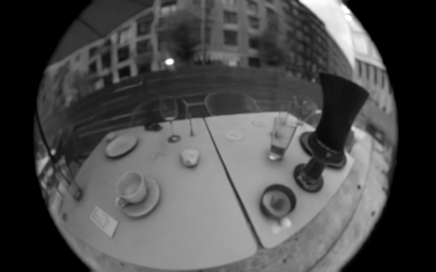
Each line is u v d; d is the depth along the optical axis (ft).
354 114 0.375
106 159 1.222
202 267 0.383
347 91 0.347
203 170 1.201
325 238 1.208
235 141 1.683
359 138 1.580
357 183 2.143
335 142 0.561
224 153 1.449
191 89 4.490
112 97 3.519
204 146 1.584
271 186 0.887
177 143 1.648
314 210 0.624
